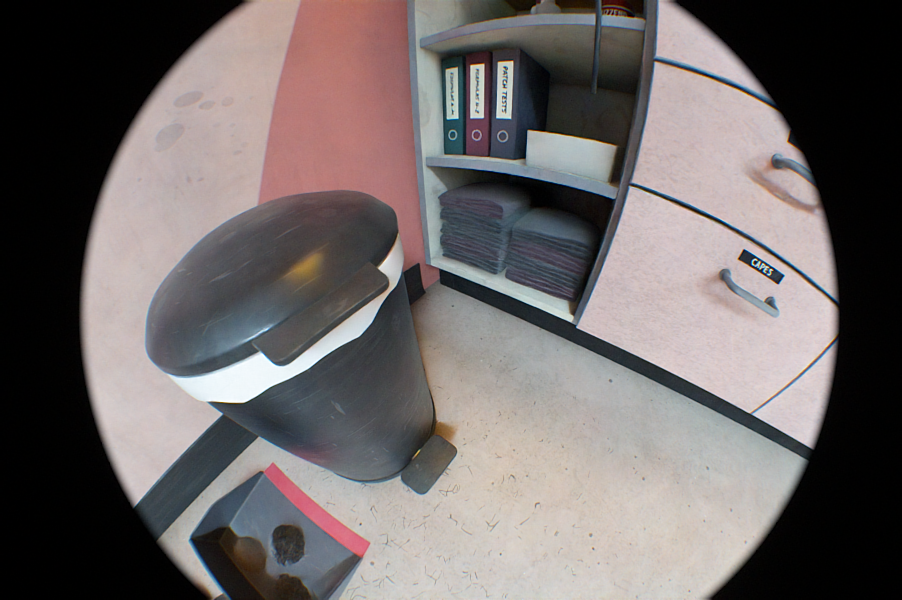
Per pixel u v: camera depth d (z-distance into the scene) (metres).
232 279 0.086
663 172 0.192
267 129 0.198
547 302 0.460
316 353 0.113
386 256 0.150
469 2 0.243
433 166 0.450
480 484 0.317
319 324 0.091
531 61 0.271
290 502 0.263
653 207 0.226
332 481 0.307
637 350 0.355
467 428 0.391
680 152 0.164
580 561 0.207
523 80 0.283
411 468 0.301
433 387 0.454
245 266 0.091
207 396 0.085
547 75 0.337
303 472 0.310
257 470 0.293
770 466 0.189
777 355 0.163
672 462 0.292
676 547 0.175
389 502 0.292
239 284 0.085
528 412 0.409
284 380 0.108
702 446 0.295
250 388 0.093
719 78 0.078
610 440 0.351
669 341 0.304
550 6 0.201
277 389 0.108
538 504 0.286
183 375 0.071
